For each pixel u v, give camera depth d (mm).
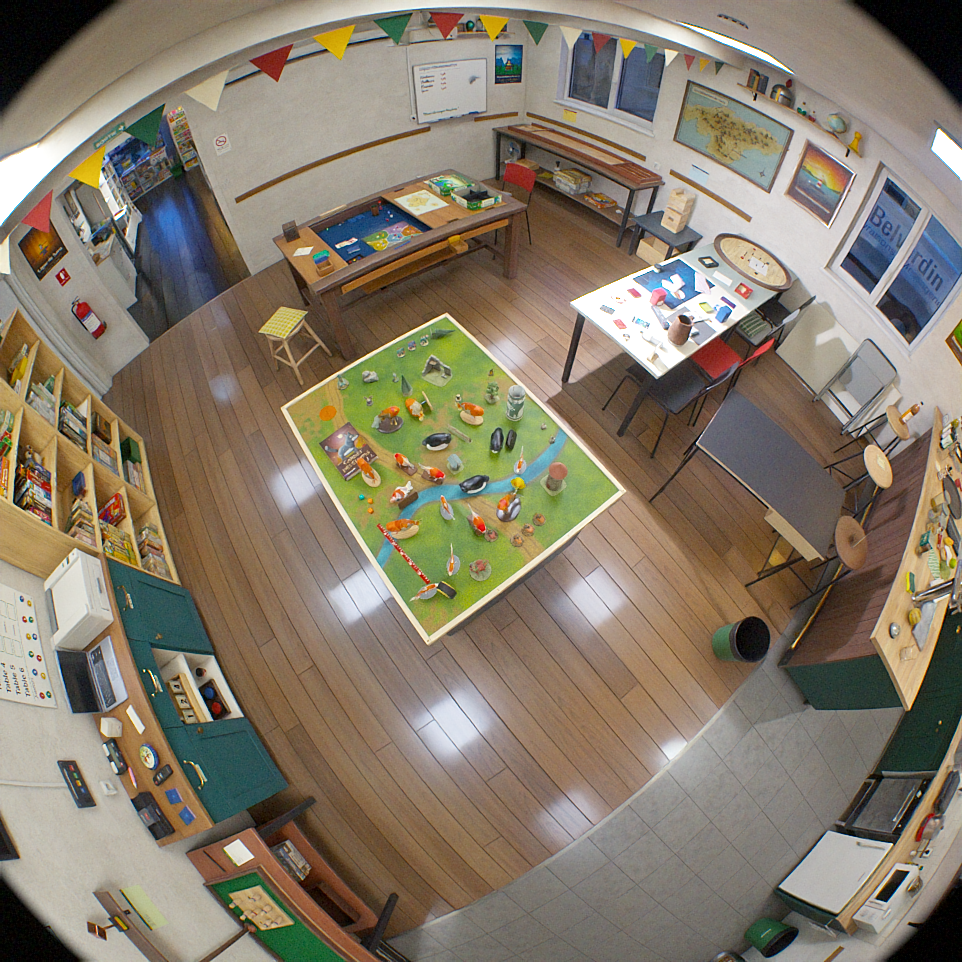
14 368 1185
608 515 2460
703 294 2305
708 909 1326
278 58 687
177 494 2513
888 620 1217
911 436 2231
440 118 3205
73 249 1741
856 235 1820
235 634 2136
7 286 1176
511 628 2191
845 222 1790
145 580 1718
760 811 1630
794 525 1634
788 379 2981
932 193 745
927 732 1208
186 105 1510
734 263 2484
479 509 1512
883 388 2251
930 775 862
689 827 1654
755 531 2406
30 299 1550
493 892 1536
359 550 2368
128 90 337
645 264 3541
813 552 1611
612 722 1966
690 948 1153
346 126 2759
